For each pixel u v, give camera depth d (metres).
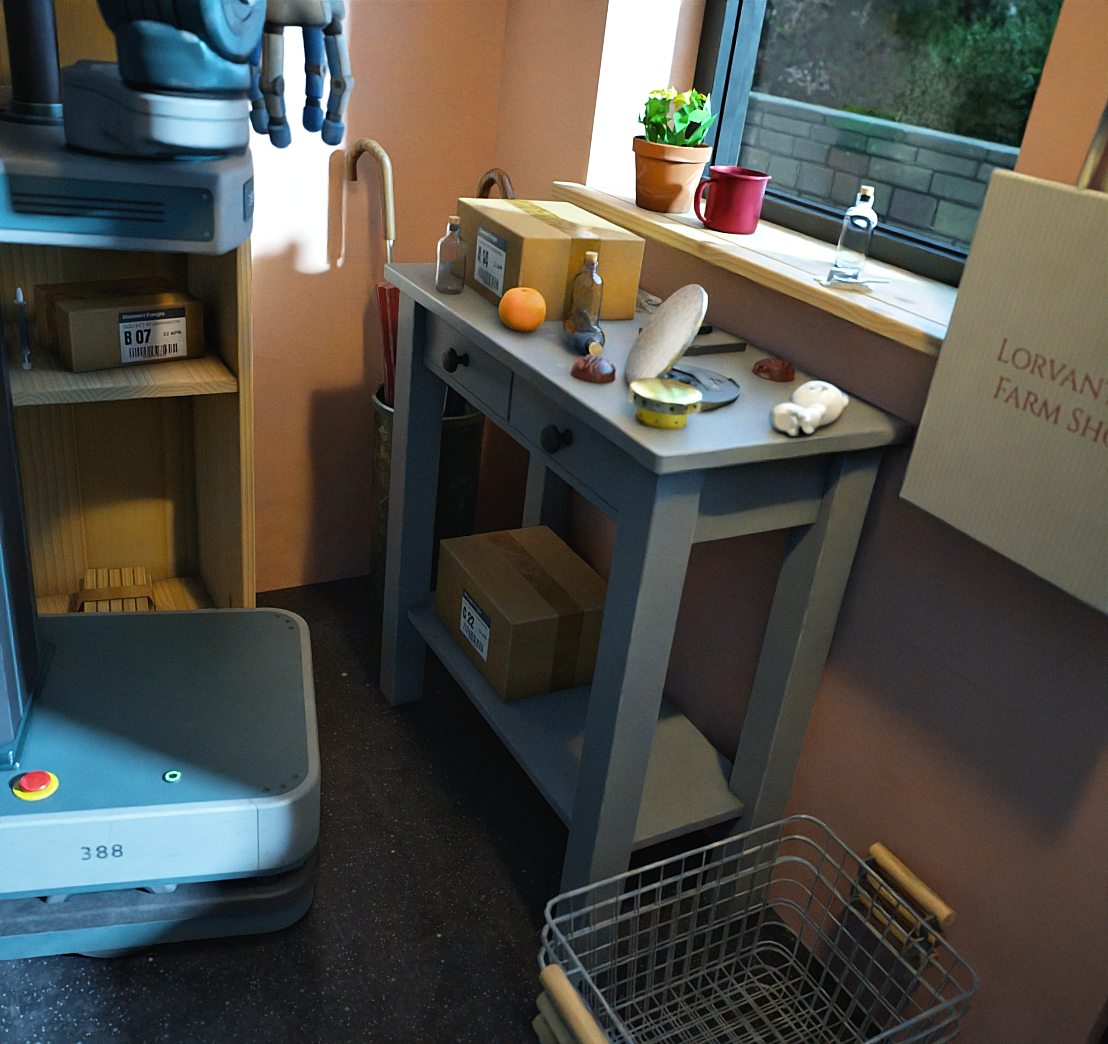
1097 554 0.953
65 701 1.395
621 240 1.403
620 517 1.147
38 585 1.924
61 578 1.939
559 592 1.623
